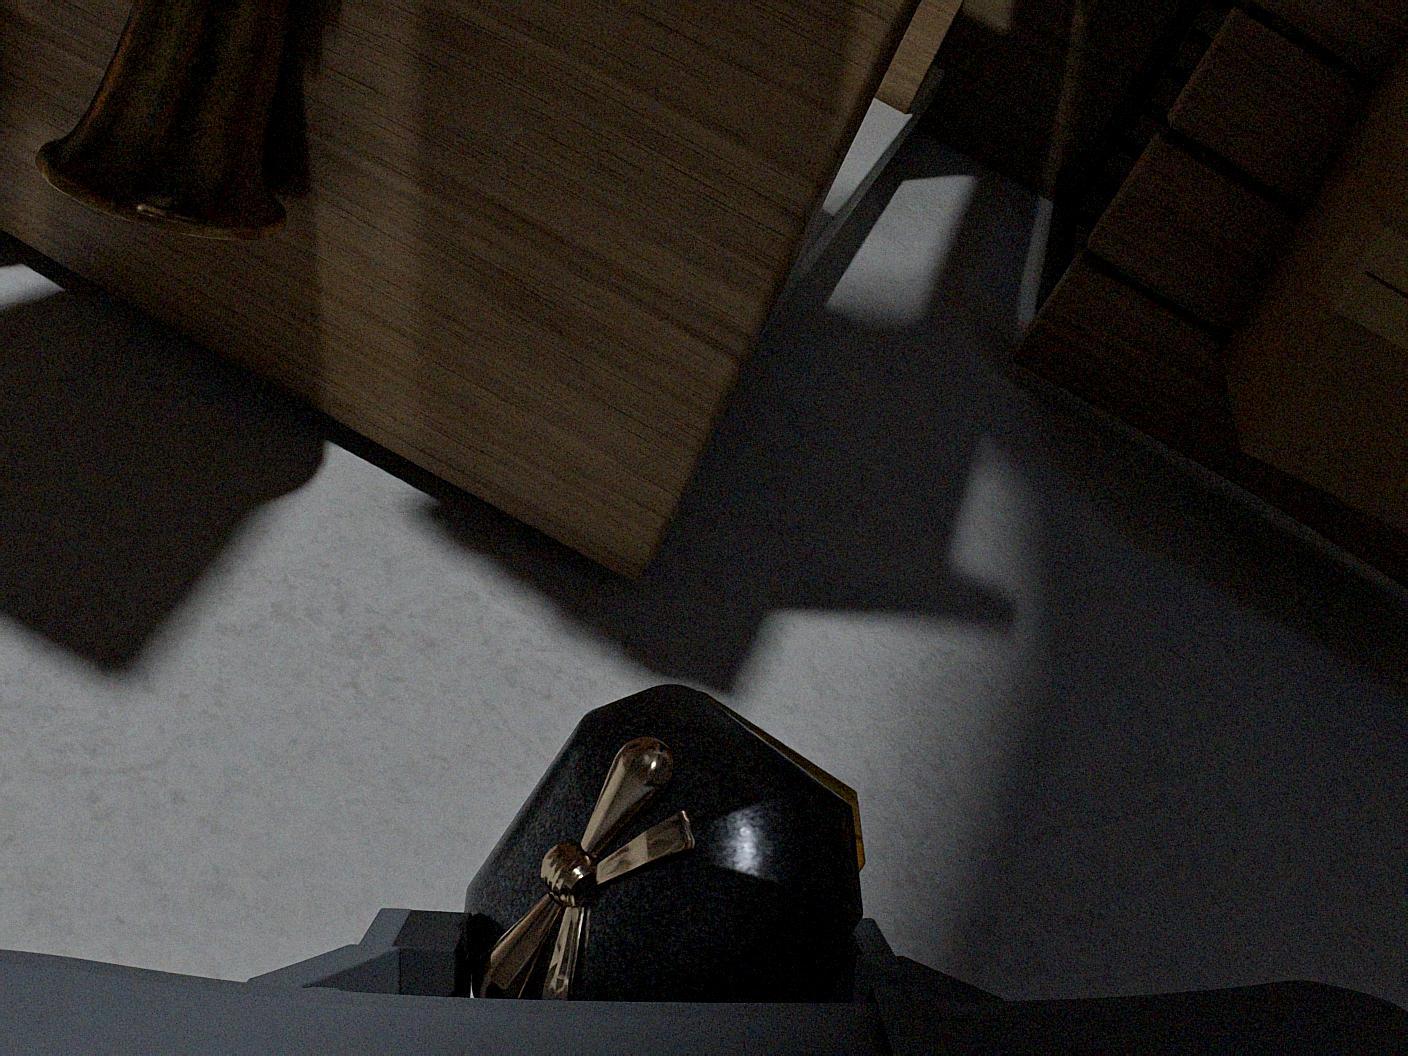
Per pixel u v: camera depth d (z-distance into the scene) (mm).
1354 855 445
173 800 264
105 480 328
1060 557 528
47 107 333
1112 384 635
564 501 361
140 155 259
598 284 309
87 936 228
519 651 347
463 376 344
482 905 163
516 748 319
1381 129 463
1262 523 659
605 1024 112
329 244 331
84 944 226
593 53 271
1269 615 573
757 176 276
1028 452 600
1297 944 389
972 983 321
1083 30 914
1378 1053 105
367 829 281
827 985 154
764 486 472
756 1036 111
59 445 330
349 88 297
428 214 313
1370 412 469
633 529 359
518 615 358
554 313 319
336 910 261
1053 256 766
